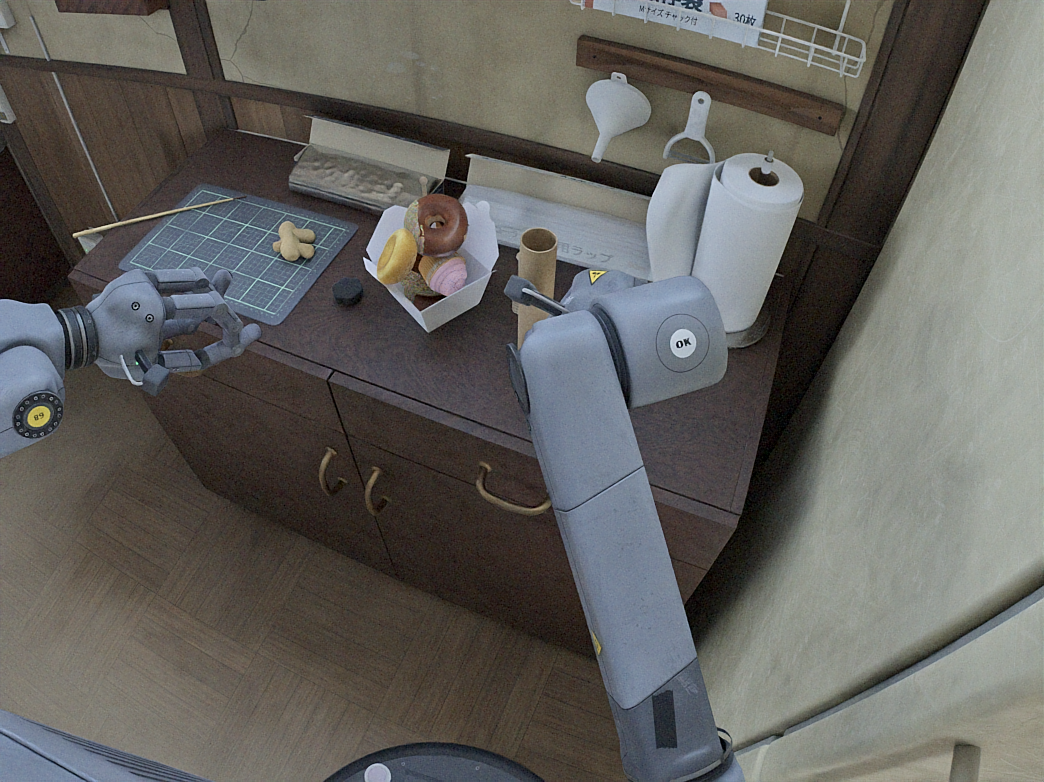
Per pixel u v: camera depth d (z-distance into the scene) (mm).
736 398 924
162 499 1721
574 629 1328
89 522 1666
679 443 880
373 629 1542
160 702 1398
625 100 902
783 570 885
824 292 1057
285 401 1043
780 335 994
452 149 1150
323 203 1157
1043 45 435
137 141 1464
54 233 2015
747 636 943
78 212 1838
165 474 1767
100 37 1234
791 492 1014
